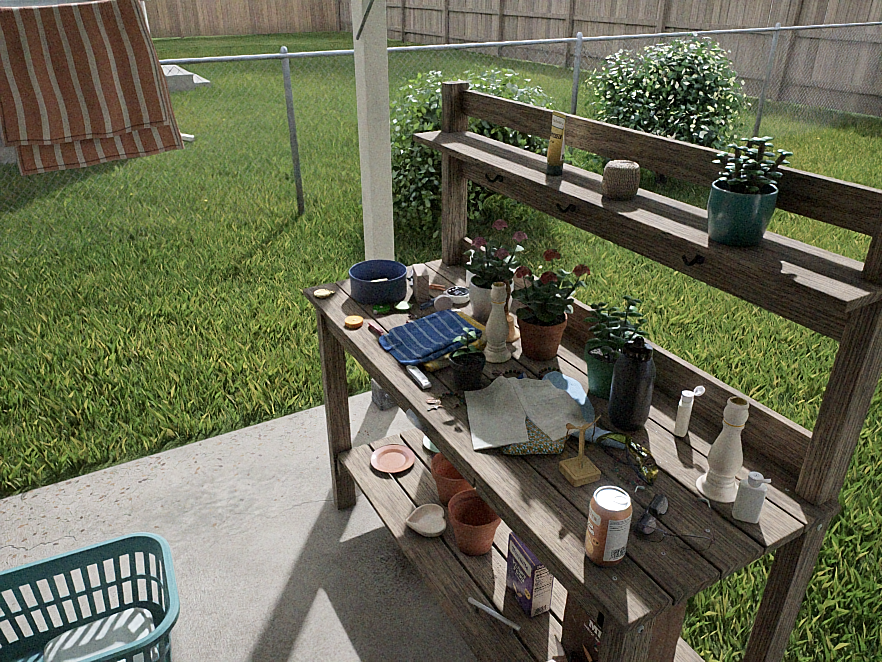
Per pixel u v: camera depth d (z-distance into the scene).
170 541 2.298
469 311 1.933
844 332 1.099
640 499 1.238
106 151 1.812
